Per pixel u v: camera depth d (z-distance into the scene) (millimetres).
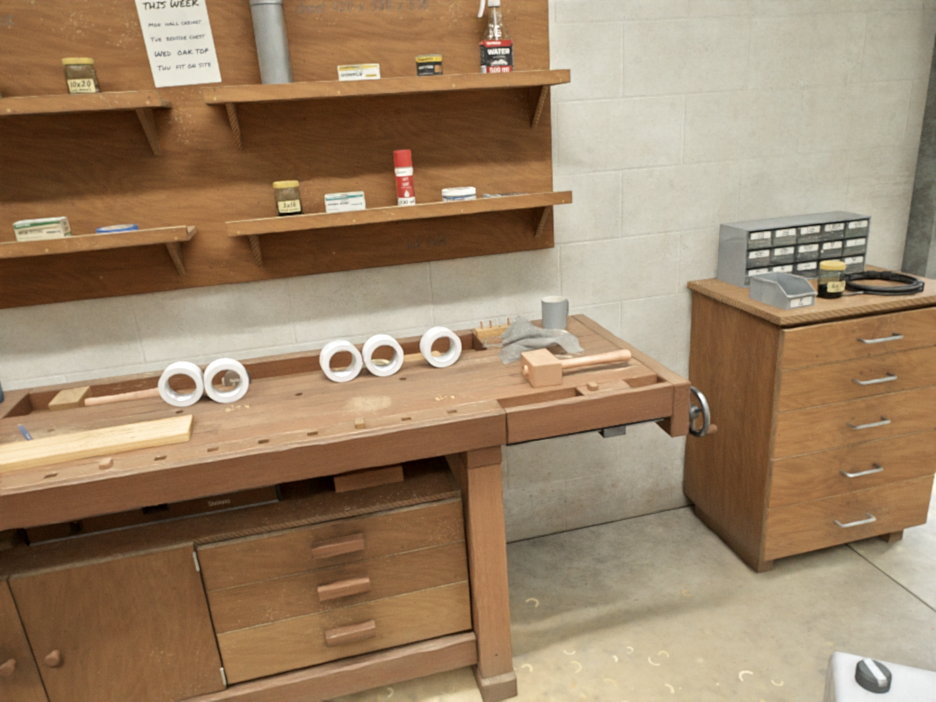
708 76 2230
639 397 1691
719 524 2477
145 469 1448
